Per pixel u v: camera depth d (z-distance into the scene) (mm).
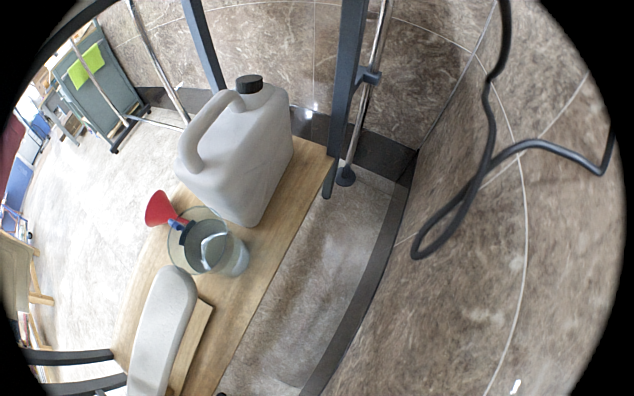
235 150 283
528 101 97
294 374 557
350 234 729
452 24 199
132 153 894
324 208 763
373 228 736
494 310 104
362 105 453
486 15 122
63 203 795
